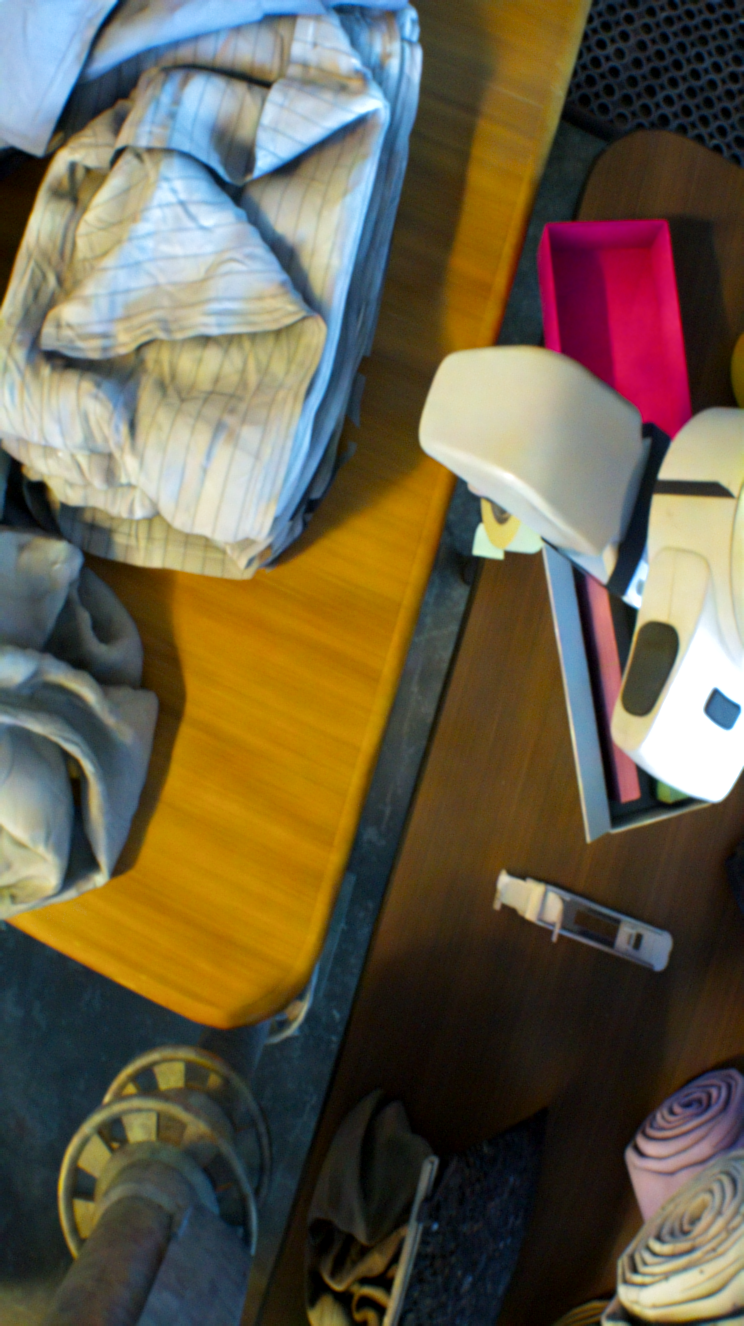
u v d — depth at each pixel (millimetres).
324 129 638
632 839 730
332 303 643
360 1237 630
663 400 739
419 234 717
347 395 696
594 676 699
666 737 398
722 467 382
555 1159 721
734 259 748
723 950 727
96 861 687
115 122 641
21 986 1455
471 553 1482
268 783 701
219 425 611
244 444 611
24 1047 1451
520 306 1497
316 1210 644
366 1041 724
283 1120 1449
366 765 704
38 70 603
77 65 609
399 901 728
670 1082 723
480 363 436
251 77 658
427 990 726
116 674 686
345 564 707
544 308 734
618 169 750
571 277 742
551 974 726
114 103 662
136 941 697
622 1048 724
